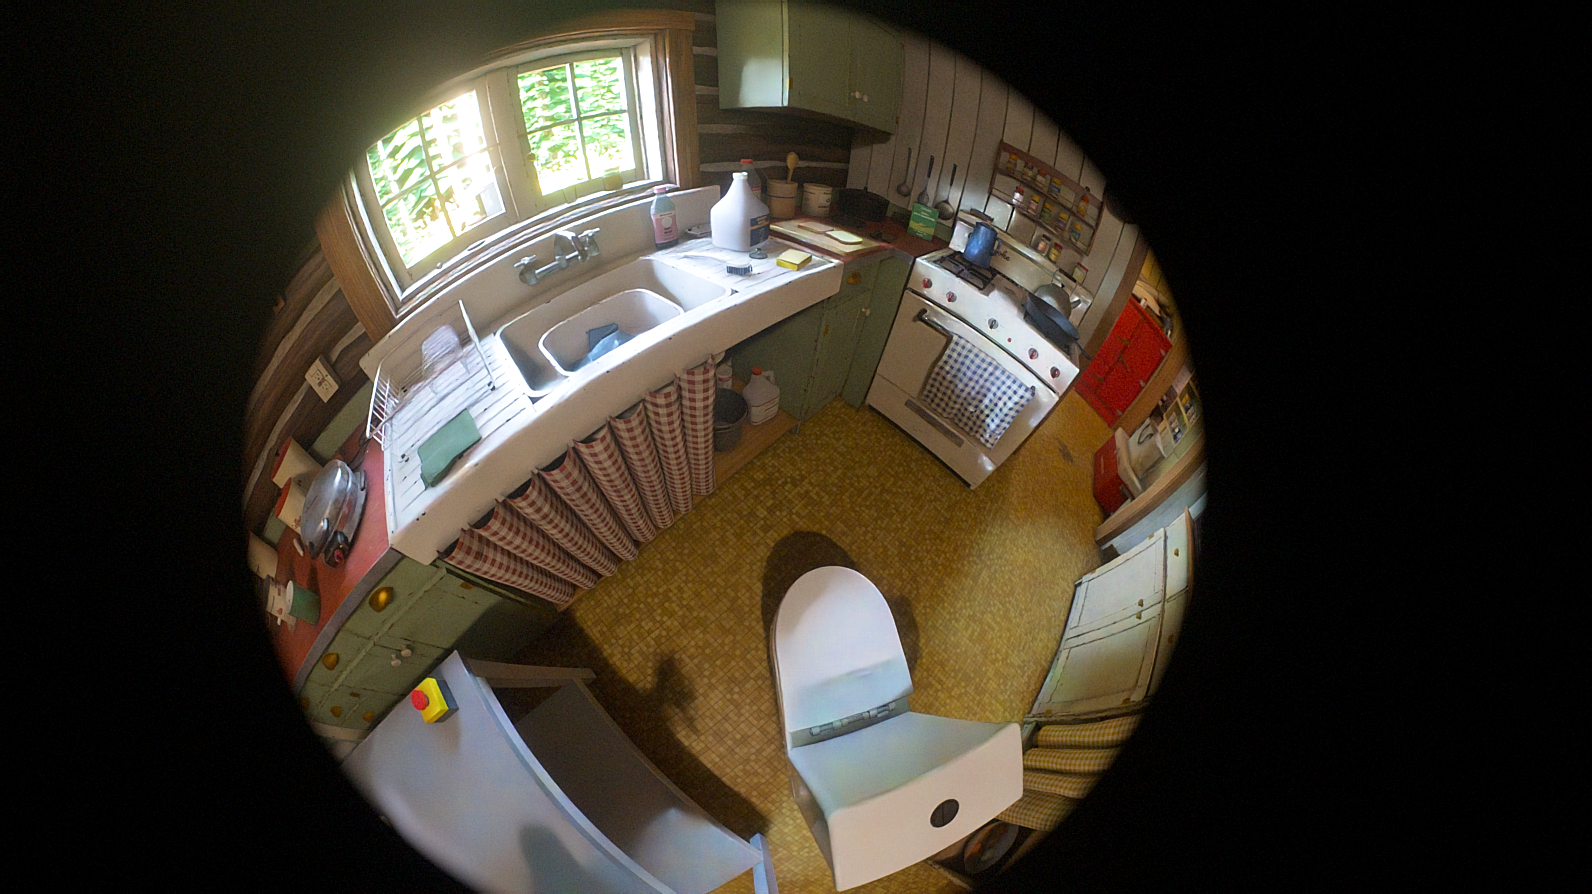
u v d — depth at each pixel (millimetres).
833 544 1322
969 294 866
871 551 1296
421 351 624
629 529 1042
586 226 753
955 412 1161
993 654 989
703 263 837
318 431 466
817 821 333
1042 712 686
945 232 1122
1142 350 1003
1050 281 794
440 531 465
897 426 1613
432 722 328
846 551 1302
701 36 381
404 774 252
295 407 355
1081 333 827
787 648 737
